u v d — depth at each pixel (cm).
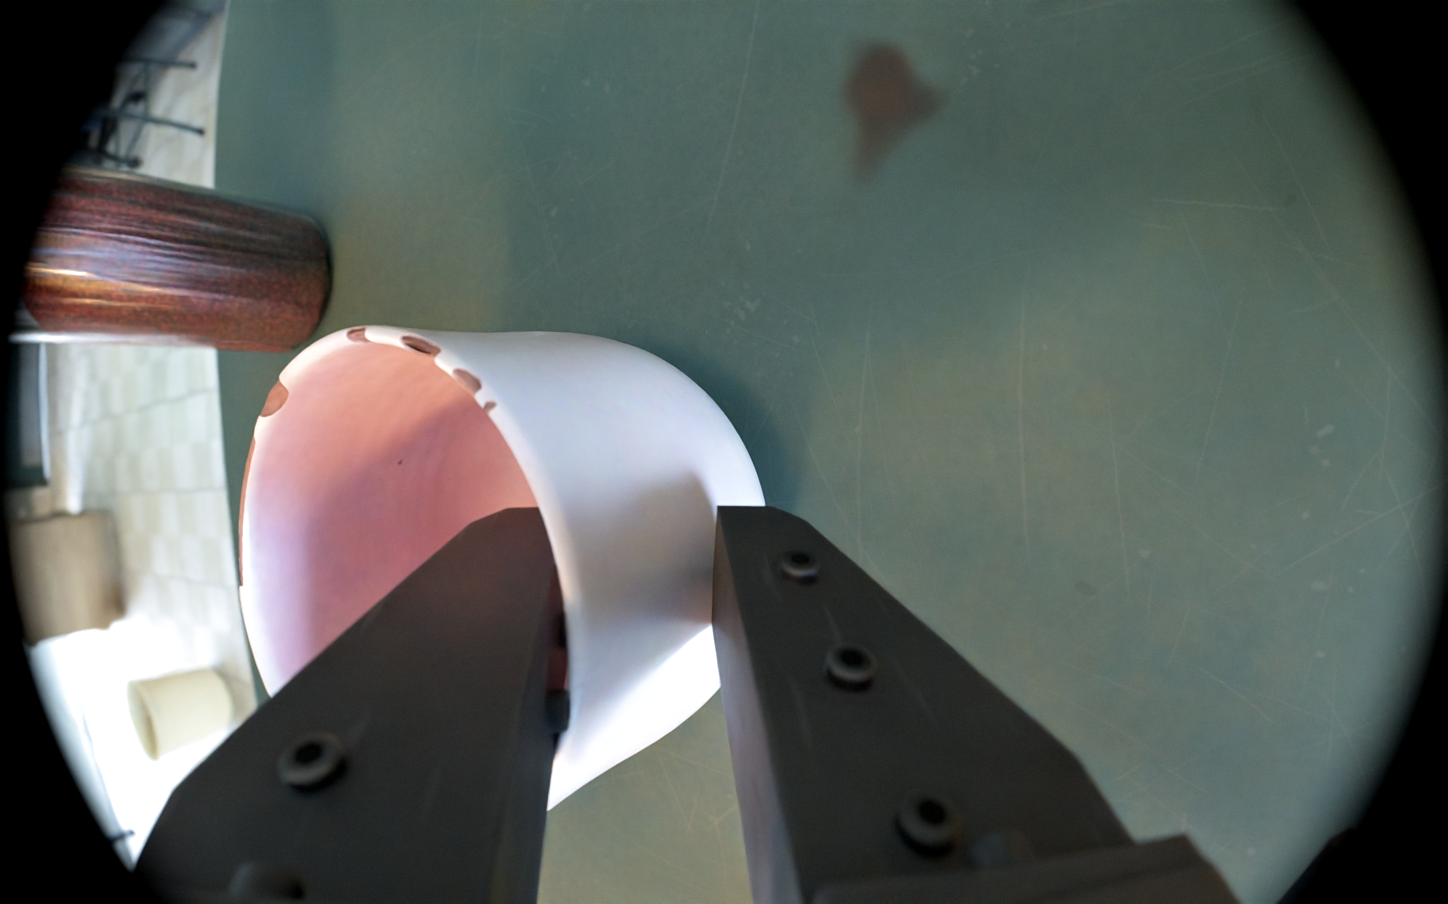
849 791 6.1
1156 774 13.0
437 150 20.8
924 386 14.7
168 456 193.5
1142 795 13.2
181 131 182.8
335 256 23.5
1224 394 12.1
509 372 10.0
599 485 9.8
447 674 7.1
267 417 11.9
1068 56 12.8
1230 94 11.5
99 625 212.5
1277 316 11.6
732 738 9.2
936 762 6.5
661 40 17.0
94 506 233.4
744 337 16.5
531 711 7.3
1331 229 11.0
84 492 239.1
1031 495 13.9
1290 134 11.1
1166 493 12.7
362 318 23.0
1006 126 13.5
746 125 16.1
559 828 20.5
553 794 9.3
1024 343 13.7
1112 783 13.4
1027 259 13.6
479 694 6.9
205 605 188.5
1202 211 12.0
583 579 8.9
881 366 15.1
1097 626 13.4
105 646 242.5
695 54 16.6
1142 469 12.9
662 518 10.8
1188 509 12.6
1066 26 12.8
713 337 16.9
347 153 23.0
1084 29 12.6
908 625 8.5
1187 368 12.4
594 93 18.0
